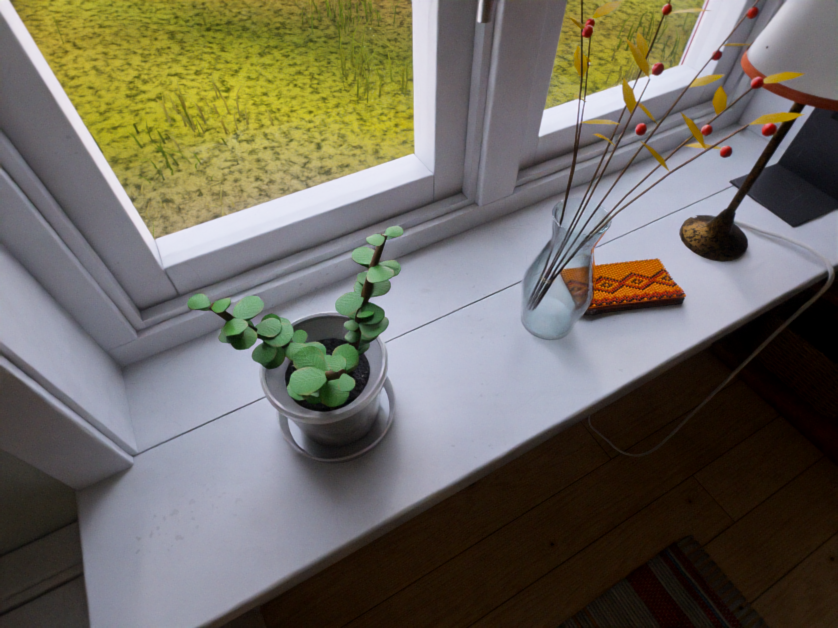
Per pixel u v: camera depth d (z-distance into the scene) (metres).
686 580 1.107
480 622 1.067
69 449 0.434
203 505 0.472
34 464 0.426
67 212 0.448
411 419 0.525
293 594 1.104
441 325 0.603
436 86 0.549
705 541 1.163
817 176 0.746
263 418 0.528
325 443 0.486
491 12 0.455
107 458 0.469
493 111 0.573
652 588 1.098
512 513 1.208
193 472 0.492
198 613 0.416
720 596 1.092
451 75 0.547
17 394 0.365
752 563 1.133
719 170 0.790
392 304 0.625
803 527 1.180
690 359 1.479
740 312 0.610
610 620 1.061
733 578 1.114
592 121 0.391
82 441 0.435
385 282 0.418
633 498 1.227
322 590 1.109
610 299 0.609
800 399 1.295
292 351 0.423
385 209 0.644
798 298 1.327
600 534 1.175
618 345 0.581
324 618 1.075
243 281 0.589
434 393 0.544
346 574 1.128
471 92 0.570
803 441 1.314
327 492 0.478
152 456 0.503
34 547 0.515
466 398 0.540
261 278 0.596
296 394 0.384
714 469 1.270
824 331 1.369
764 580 1.111
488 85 0.555
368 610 1.083
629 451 1.303
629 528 1.183
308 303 0.627
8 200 0.389
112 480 0.488
